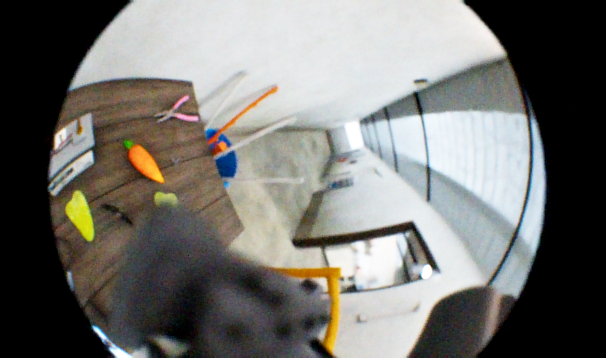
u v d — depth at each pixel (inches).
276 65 20.10
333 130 442.91
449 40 7.80
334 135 447.53
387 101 93.99
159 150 10.72
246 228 66.72
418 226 67.76
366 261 180.42
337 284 34.44
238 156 72.16
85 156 2.42
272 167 102.59
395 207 94.80
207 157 16.78
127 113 6.83
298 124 112.86
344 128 431.31
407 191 106.77
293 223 113.65
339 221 106.76
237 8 6.04
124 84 5.49
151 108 9.47
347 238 90.44
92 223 3.31
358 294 48.49
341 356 25.48
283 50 16.10
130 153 7.12
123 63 3.57
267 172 95.24
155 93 9.61
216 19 6.42
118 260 4.85
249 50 13.74
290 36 13.03
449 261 37.69
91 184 3.69
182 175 13.13
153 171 8.96
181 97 13.16
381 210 98.93
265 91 30.23
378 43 15.98
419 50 15.87
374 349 23.69
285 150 129.96
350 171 208.44
